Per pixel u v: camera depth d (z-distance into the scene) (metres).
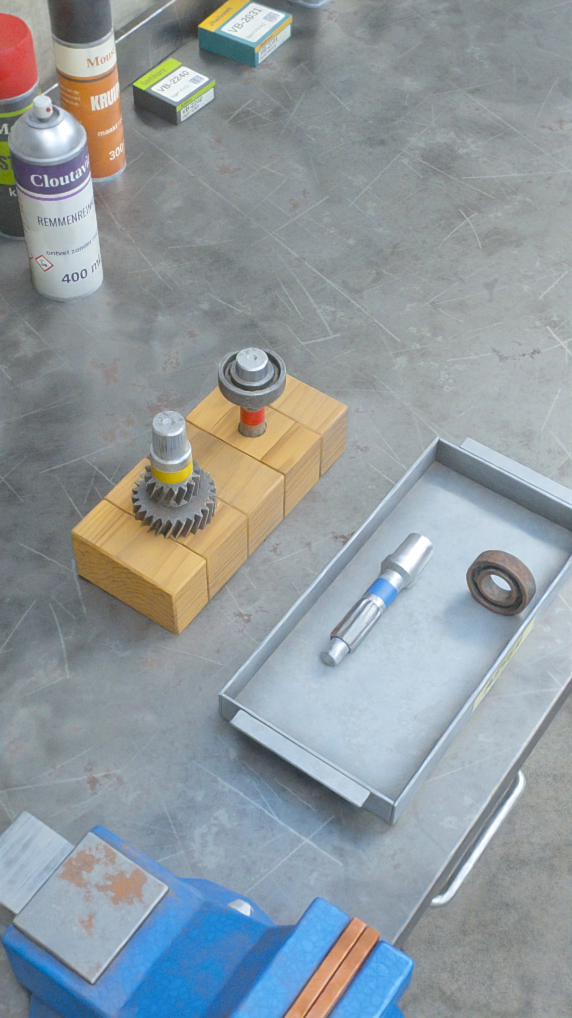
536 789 1.939
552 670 1.012
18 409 1.168
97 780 0.952
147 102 1.424
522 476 1.090
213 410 1.095
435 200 1.348
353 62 1.492
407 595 1.049
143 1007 0.745
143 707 0.989
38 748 0.967
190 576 0.994
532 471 1.093
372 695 0.994
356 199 1.347
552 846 1.886
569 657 1.020
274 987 0.702
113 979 0.762
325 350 1.217
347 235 1.314
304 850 0.922
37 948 0.775
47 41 1.384
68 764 0.960
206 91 1.428
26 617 1.036
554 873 1.861
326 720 0.981
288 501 1.087
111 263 1.285
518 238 1.314
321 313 1.246
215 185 1.358
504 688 1.002
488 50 1.509
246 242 1.306
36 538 1.083
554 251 1.303
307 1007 0.693
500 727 0.982
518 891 1.845
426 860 0.918
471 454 1.103
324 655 1.000
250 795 0.946
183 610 1.011
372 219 1.329
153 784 0.951
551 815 1.915
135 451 1.140
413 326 1.237
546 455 1.143
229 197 1.347
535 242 1.311
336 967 0.707
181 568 0.997
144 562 1.000
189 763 0.961
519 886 1.849
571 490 1.082
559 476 1.129
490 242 1.310
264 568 1.067
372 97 1.453
